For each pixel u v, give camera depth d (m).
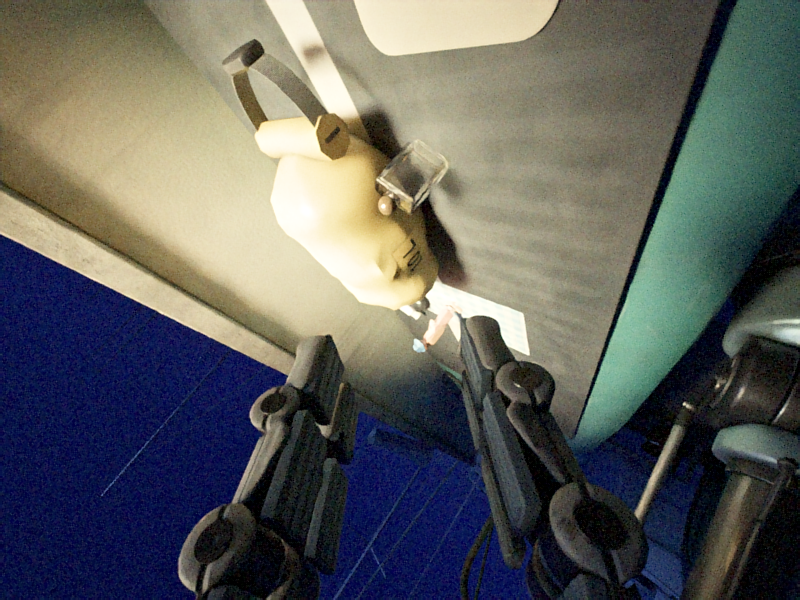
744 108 0.164
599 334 0.395
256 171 0.687
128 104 0.509
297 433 0.079
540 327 0.481
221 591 0.054
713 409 0.391
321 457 0.089
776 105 0.160
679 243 0.247
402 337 1.368
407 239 0.367
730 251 0.241
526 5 0.168
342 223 0.318
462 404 2.296
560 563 0.055
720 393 0.375
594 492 0.056
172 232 0.618
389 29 0.226
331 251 0.352
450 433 2.347
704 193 0.208
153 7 0.399
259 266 0.774
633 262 0.284
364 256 0.353
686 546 1.912
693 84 0.156
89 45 0.459
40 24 0.422
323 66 0.301
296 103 0.252
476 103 0.235
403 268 0.381
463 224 0.378
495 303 0.508
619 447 2.189
